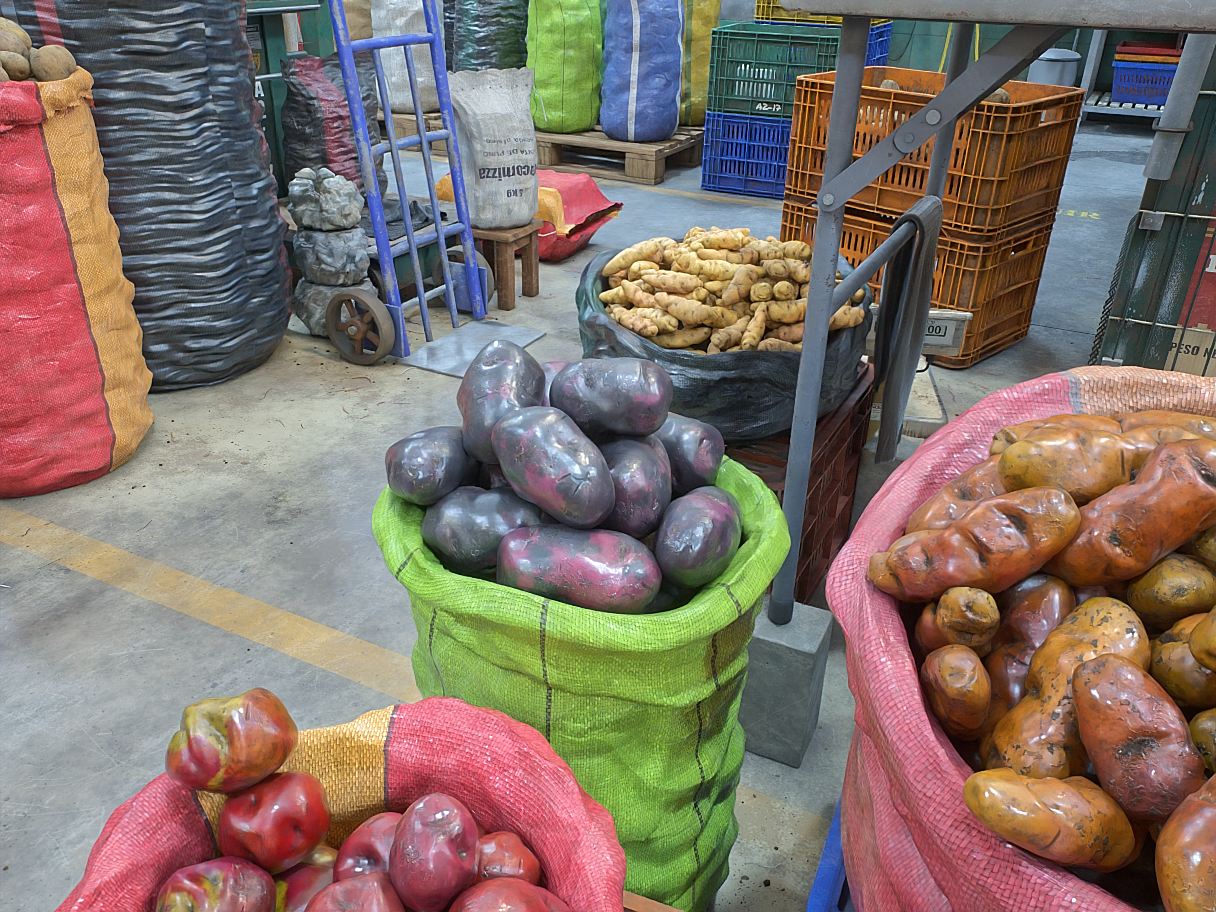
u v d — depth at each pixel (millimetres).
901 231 1409
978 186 2359
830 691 1474
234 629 1571
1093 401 764
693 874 969
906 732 559
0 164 1643
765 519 905
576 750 853
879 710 579
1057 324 2880
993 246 2423
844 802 737
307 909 606
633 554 808
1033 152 2423
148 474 1996
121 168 2066
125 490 1939
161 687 1451
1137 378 762
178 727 1381
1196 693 526
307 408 2279
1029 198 2496
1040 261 2648
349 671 1489
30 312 1753
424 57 4776
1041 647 562
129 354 1938
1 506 1878
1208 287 1911
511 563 807
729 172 4494
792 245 1508
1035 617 589
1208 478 556
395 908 606
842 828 736
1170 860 438
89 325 1837
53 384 1812
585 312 1496
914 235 1585
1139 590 577
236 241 2250
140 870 663
